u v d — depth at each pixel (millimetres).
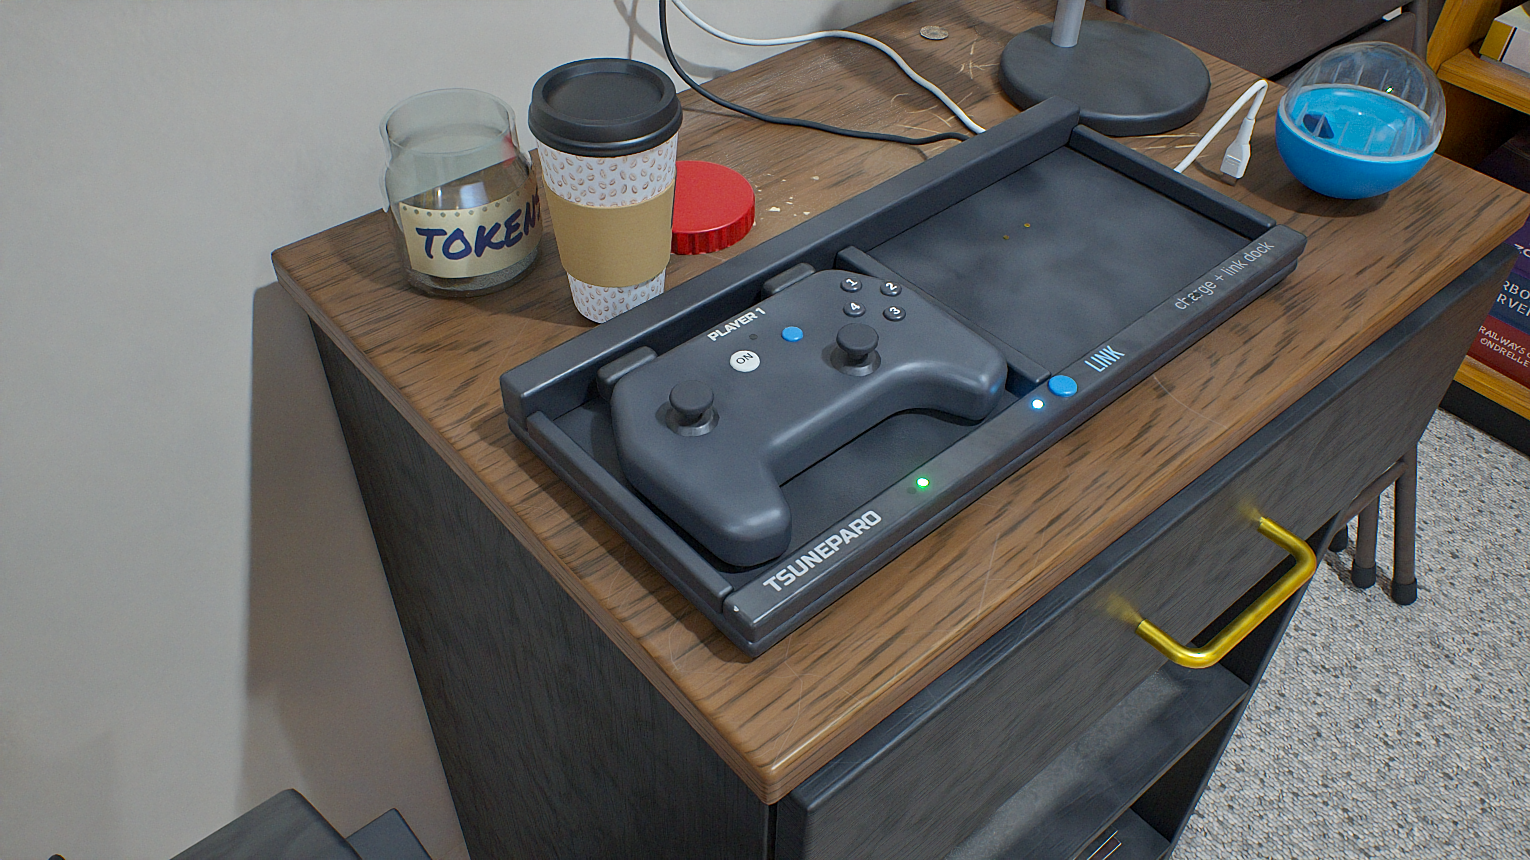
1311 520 693
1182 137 705
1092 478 507
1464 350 716
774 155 684
